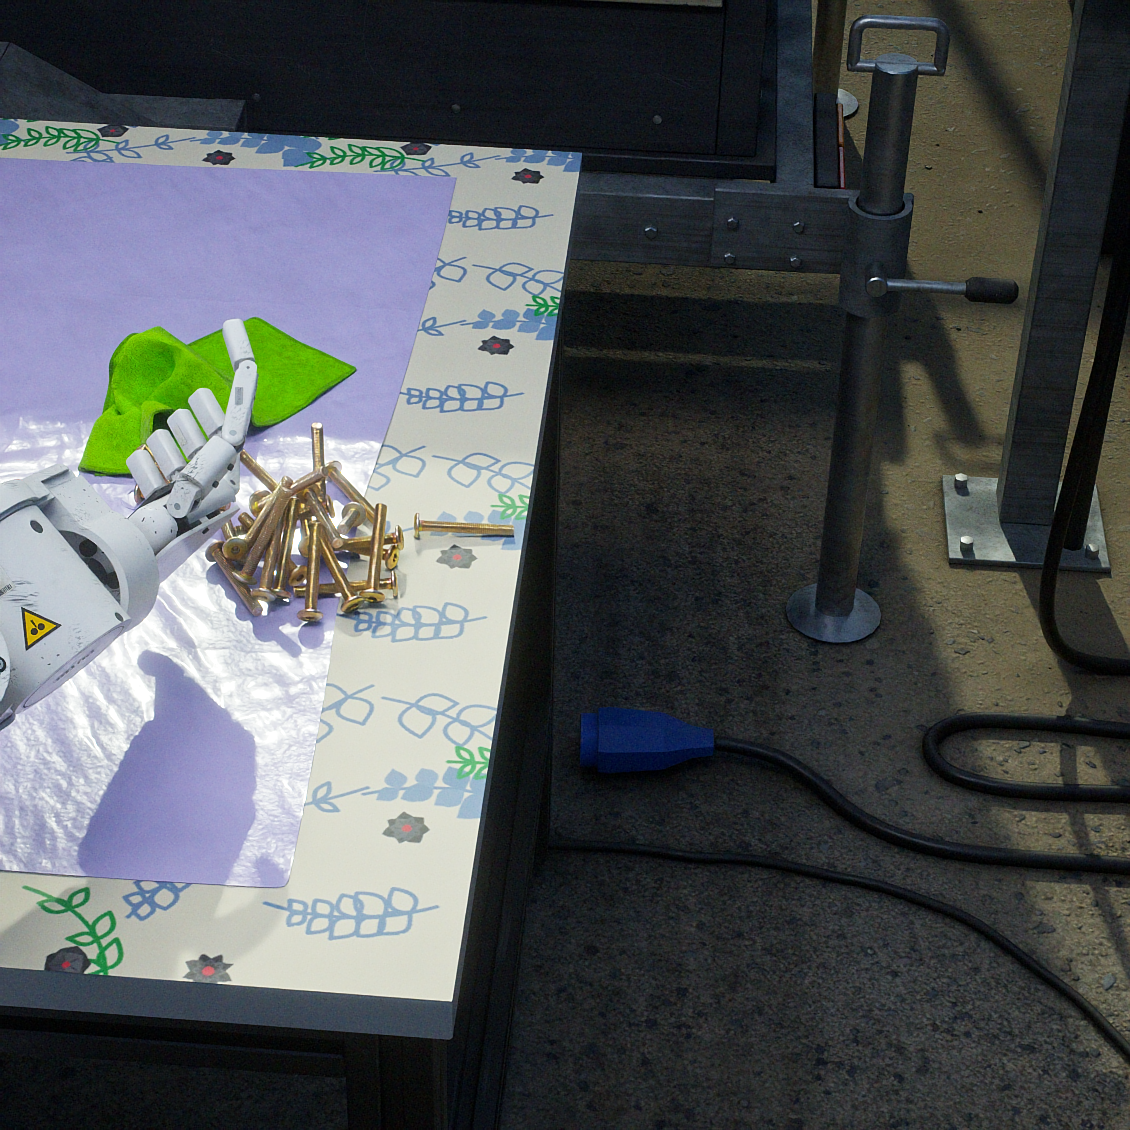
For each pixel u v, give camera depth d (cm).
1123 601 272.4
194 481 133.7
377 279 180.1
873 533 281.1
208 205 187.9
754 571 275.0
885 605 270.8
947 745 253.1
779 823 243.5
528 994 225.1
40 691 125.7
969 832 243.1
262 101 246.5
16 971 126.9
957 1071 219.1
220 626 148.6
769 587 272.8
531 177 192.7
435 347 173.4
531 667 221.8
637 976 227.1
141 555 131.0
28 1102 214.0
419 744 140.9
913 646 265.4
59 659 122.9
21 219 185.6
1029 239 333.6
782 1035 222.0
